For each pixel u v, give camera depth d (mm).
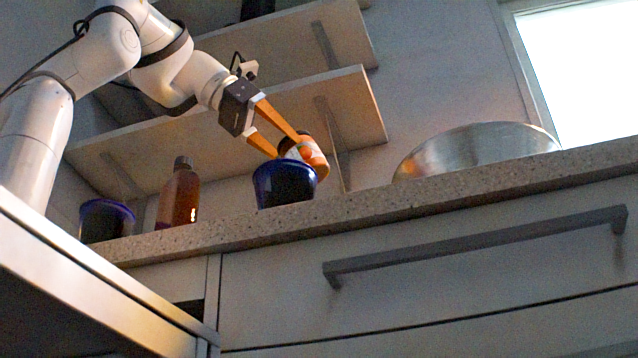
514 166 618
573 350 505
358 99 1340
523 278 563
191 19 1819
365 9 1797
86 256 443
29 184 574
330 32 1526
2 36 1324
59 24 1574
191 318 554
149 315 499
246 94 984
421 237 630
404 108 1515
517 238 550
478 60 1524
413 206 634
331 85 1303
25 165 579
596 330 507
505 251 587
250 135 1041
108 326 447
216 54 1584
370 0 1815
